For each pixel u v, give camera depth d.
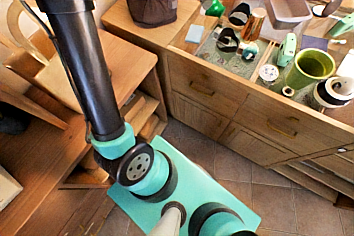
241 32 0.759
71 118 0.672
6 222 0.551
